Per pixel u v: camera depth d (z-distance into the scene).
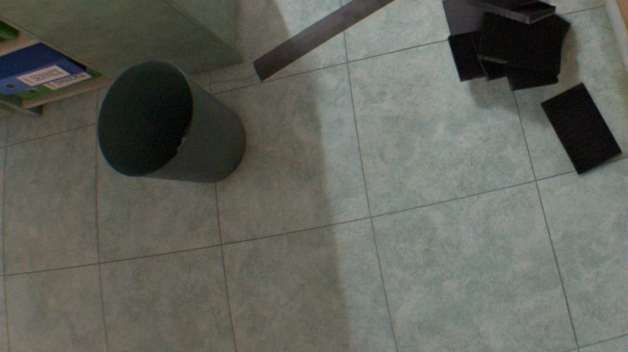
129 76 0.992
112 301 1.068
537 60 1.193
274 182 1.187
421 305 1.093
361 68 1.289
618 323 1.077
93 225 1.134
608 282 1.110
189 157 0.970
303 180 1.190
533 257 1.131
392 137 1.228
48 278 1.077
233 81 1.277
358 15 1.335
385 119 1.243
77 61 1.042
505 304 1.095
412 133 1.231
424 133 1.231
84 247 1.112
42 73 1.058
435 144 1.222
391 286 1.107
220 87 1.271
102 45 1.017
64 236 1.119
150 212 1.152
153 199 1.164
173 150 1.177
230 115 1.163
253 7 1.352
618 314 1.085
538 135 1.229
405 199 1.177
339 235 1.146
